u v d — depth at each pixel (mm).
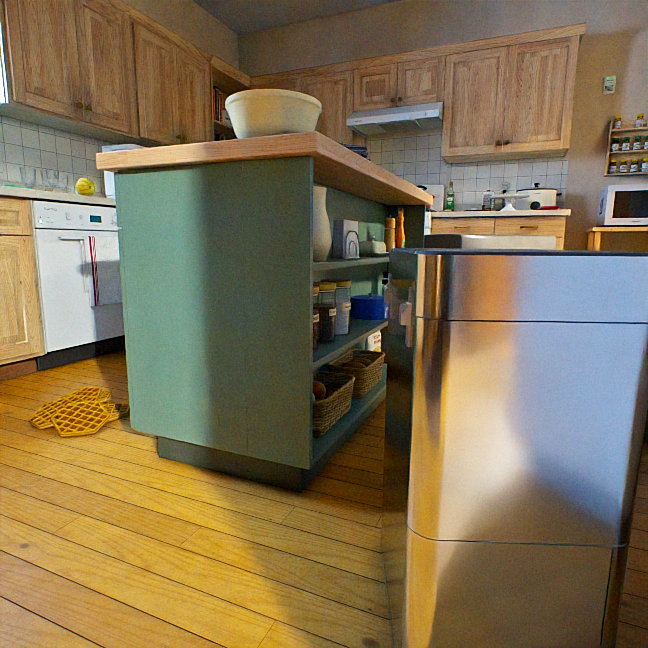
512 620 599
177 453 1382
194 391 1278
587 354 535
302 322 1106
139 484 1257
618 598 592
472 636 606
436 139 3931
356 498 1196
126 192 1267
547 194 3407
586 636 598
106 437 1559
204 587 883
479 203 3870
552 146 3315
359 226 1943
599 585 584
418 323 561
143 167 1220
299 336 1115
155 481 1274
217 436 1270
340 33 4130
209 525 1077
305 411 1141
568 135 3265
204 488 1239
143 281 1292
